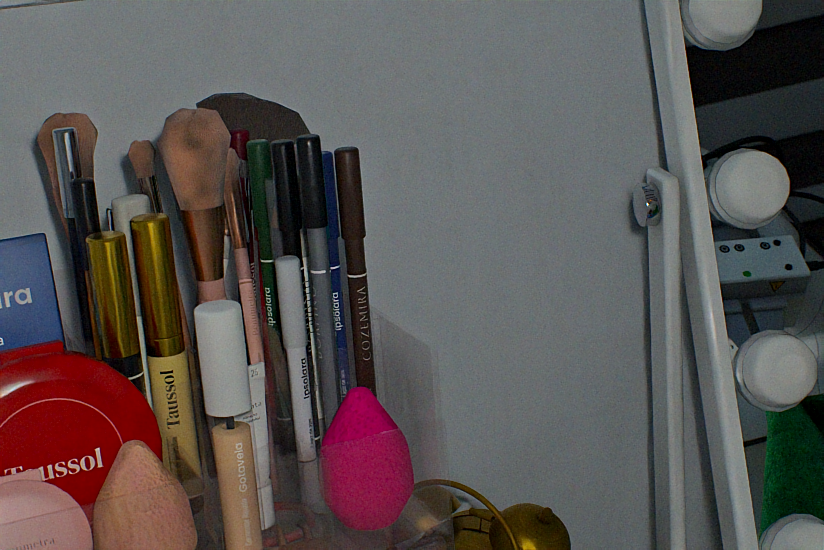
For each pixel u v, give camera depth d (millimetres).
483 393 870
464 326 854
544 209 858
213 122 569
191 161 566
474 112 824
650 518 945
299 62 774
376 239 817
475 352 861
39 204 734
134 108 743
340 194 580
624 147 871
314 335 637
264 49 764
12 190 727
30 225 734
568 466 908
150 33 737
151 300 575
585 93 852
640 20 856
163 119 750
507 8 818
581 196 867
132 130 745
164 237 571
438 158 821
